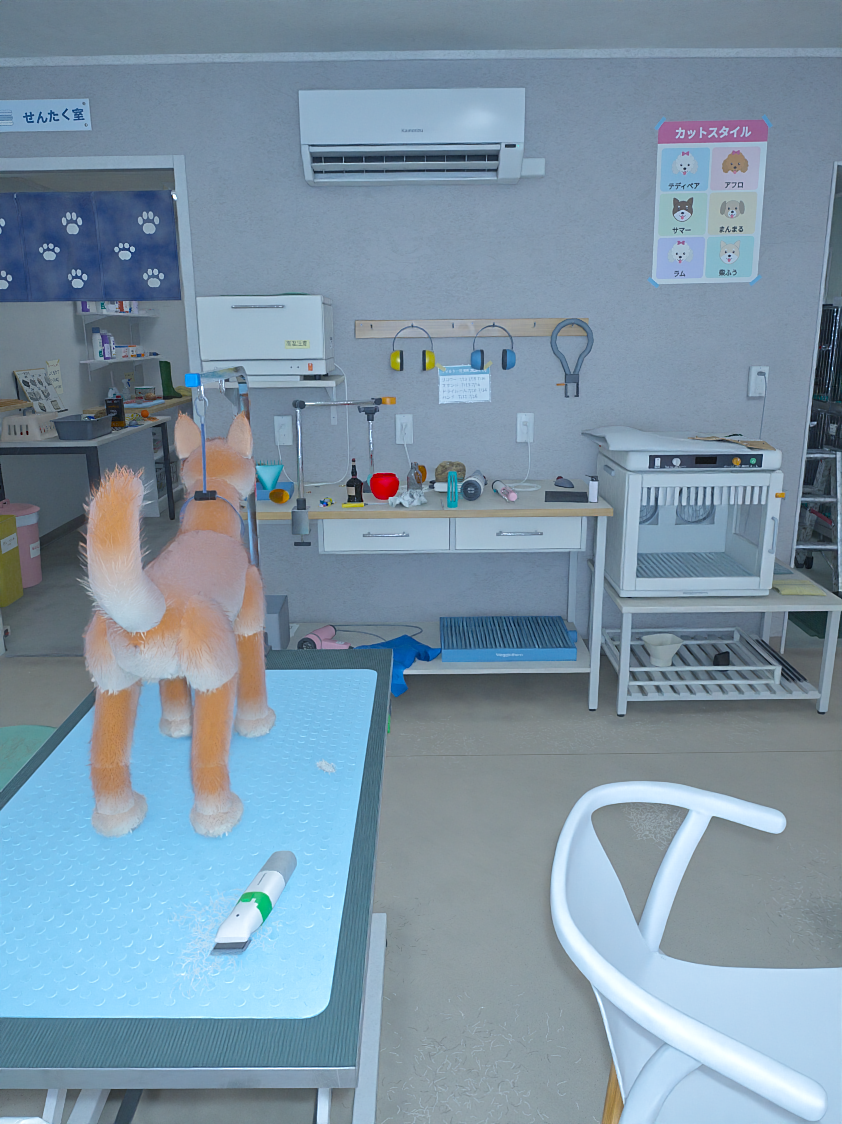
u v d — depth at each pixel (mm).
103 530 972
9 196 3226
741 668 3119
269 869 1048
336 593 3614
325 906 1024
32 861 1116
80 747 1425
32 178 5421
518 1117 1523
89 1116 1465
